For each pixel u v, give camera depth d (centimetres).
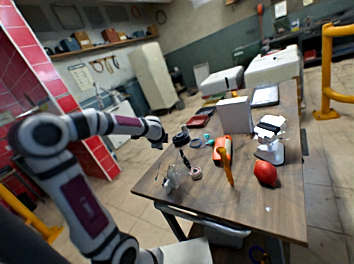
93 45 387.0
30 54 188.9
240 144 81.3
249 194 55.6
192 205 60.2
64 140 26.9
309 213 119.7
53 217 232.8
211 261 53.1
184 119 380.2
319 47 389.2
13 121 281.0
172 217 90.7
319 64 369.2
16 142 22.7
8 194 169.5
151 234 152.1
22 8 296.9
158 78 420.6
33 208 269.6
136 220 173.0
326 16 355.7
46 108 230.5
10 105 280.3
